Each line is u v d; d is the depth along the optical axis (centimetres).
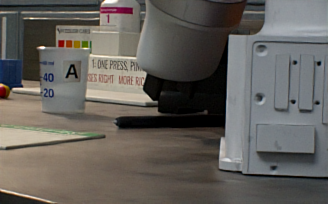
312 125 48.1
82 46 134.6
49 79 83.5
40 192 41.4
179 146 60.9
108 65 111.5
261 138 48.0
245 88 48.2
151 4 67.9
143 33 69.3
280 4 53.1
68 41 136.9
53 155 54.4
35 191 41.7
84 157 53.9
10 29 152.0
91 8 137.7
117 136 65.9
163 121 74.3
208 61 70.3
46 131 65.9
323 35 51.0
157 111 89.8
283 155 48.4
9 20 152.1
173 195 41.7
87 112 86.2
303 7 51.9
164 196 41.3
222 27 67.4
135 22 114.7
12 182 44.0
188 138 66.0
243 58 50.2
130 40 113.6
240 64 50.4
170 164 52.0
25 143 58.2
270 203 40.4
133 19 114.4
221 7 66.2
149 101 95.6
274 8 53.7
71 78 83.4
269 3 54.3
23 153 54.9
